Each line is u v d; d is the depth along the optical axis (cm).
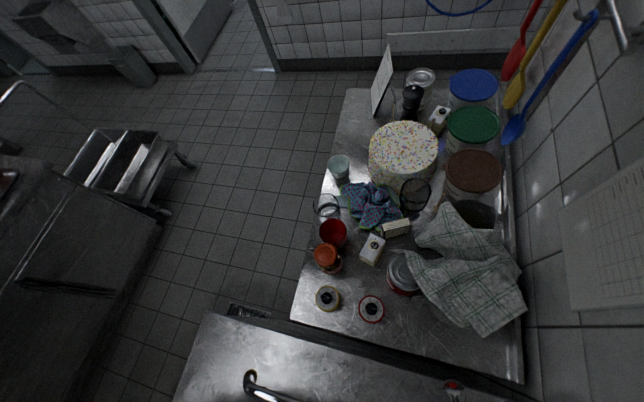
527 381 63.4
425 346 70.8
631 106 44.2
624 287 40.9
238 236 193.7
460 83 90.7
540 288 63.0
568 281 53.5
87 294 153.7
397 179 83.6
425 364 101.9
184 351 166.3
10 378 127.7
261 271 178.5
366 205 87.6
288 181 205.5
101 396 165.0
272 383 70.1
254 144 229.6
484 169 75.7
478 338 69.1
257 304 169.5
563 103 63.4
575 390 48.3
